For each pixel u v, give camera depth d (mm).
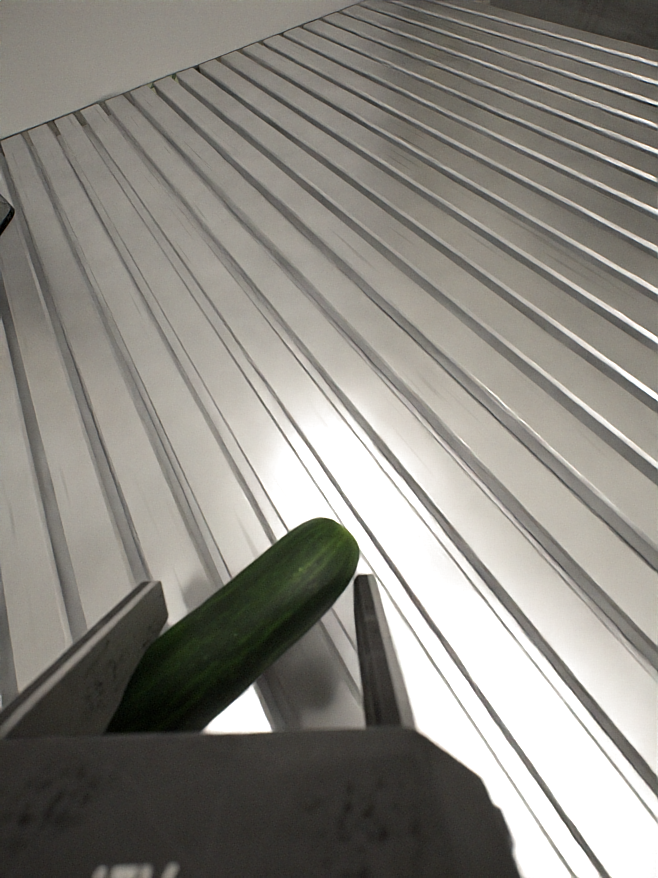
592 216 209
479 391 166
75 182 289
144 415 179
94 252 241
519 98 282
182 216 251
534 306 180
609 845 93
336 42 377
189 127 314
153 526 147
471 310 183
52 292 228
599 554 125
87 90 350
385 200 236
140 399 189
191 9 347
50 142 330
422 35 356
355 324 187
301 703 114
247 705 116
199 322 200
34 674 126
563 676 118
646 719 104
